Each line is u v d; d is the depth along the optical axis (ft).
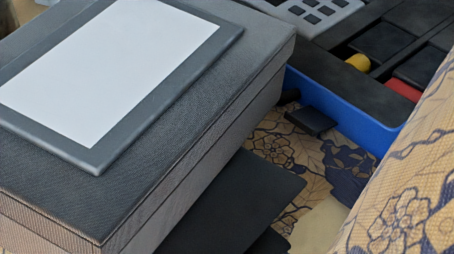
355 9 2.357
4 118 1.387
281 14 2.333
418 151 0.947
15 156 1.346
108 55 1.557
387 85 2.096
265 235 1.786
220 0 1.803
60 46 1.566
